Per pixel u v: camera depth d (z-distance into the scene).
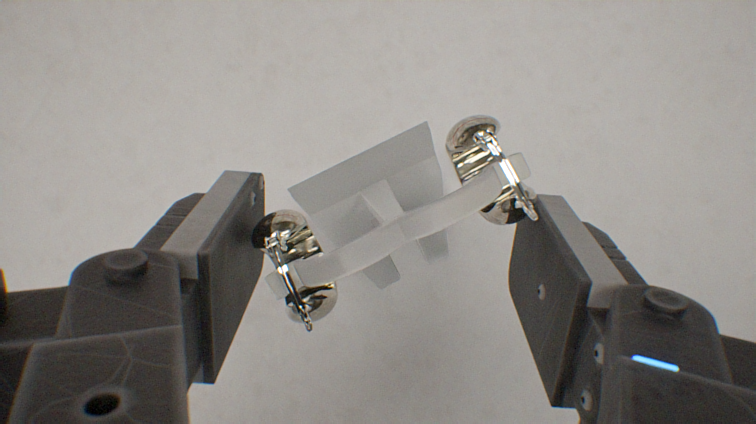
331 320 0.171
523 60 0.173
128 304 0.064
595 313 0.079
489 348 0.172
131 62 0.171
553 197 0.109
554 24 0.173
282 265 0.093
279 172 0.171
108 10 0.171
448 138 0.103
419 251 0.172
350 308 0.172
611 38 0.173
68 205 0.170
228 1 0.171
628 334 0.066
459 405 0.172
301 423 0.171
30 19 0.170
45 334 0.066
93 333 0.059
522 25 0.173
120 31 0.171
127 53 0.171
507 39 0.173
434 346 0.172
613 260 0.095
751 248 0.174
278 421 0.171
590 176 0.173
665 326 0.068
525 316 0.105
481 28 0.173
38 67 0.170
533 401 0.172
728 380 0.060
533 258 0.103
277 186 0.171
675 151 0.174
